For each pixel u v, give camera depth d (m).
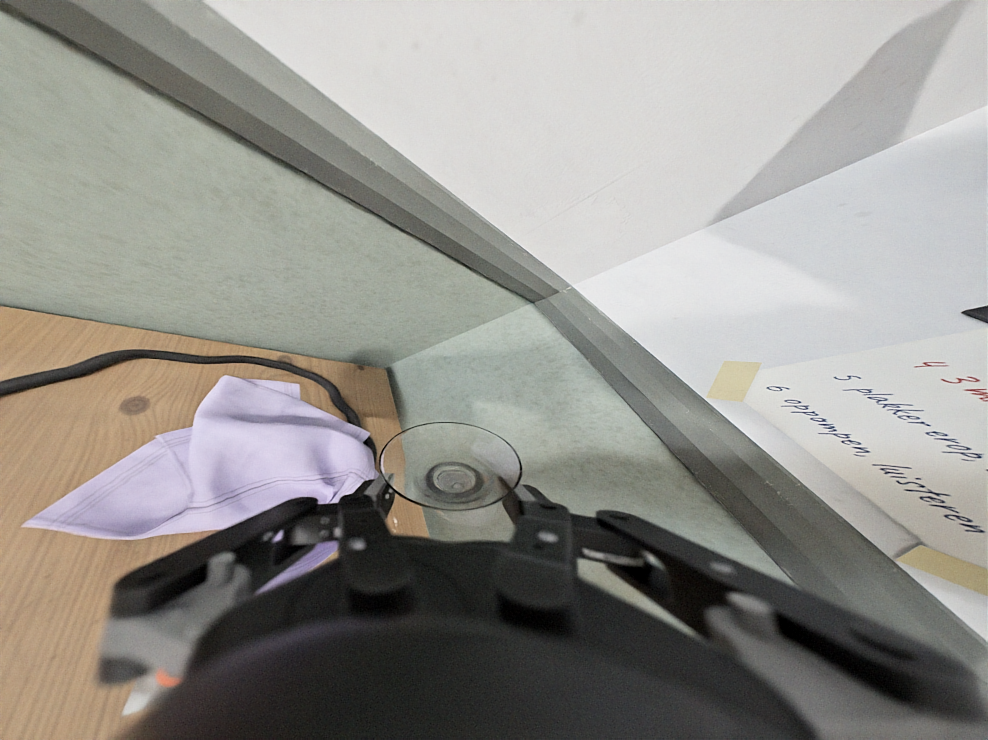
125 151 0.142
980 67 0.141
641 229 0.228
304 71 0.120
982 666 0.112
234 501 0.205
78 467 0.185
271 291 0.260
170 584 0.060
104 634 0.055
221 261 0.219
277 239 0.203
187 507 0.199
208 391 0.266
